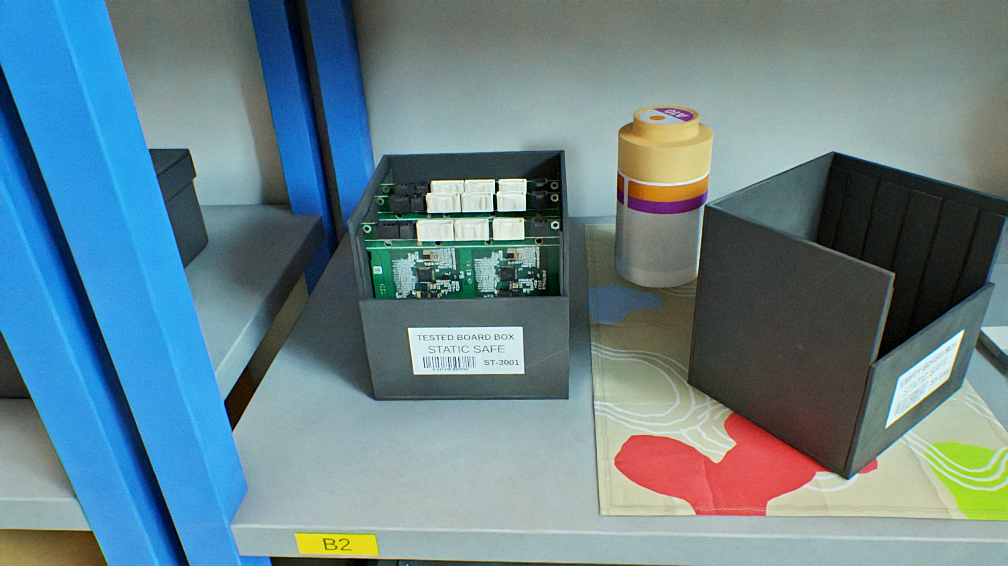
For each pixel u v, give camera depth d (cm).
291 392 57.2
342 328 64.7
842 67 74.1
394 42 75.6
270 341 95.4
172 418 41.4
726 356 51.5
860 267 40.9
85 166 34.0
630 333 61.9
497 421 53.2
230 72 78.2
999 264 67.8
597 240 77.1
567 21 73.5
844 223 56.4
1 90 34.7
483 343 52.7
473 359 53.5
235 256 73.1
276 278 68.9
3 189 34.9
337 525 45.5
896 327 55.8
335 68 72.8
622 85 76.4
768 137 78.1
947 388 51.9
